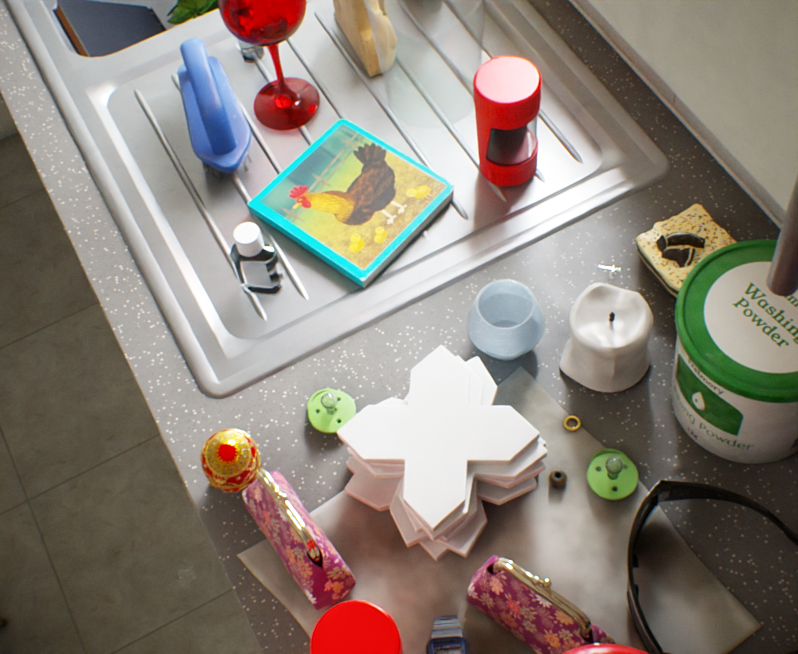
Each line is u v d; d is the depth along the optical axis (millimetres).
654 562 963
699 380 937
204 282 1164
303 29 1341
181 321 1132
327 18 1347
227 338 1121
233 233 1193
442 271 1136
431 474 954
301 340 1109
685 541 972
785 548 961
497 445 962
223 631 1917
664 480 953
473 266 1134
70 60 1340
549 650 904
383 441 975
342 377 1086
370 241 1152
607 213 1158
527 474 966
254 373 1092
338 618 837
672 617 938
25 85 1329
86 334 2256
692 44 504
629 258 1127
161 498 2056
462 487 945
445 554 984
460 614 955
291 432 1060
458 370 1004
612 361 1006
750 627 928
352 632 831
